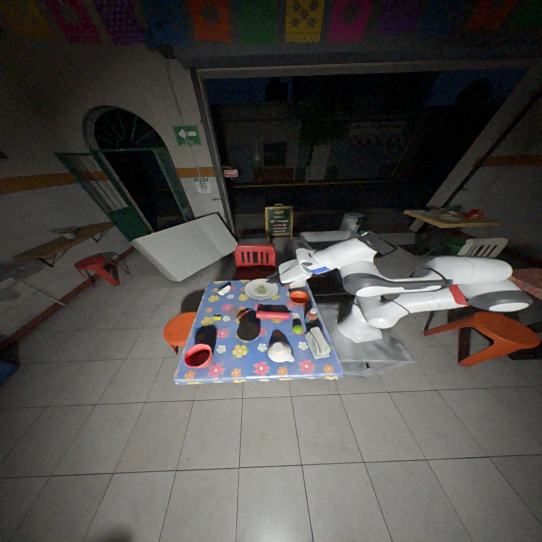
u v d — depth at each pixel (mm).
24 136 1687
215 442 950
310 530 718
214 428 999
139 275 2359
